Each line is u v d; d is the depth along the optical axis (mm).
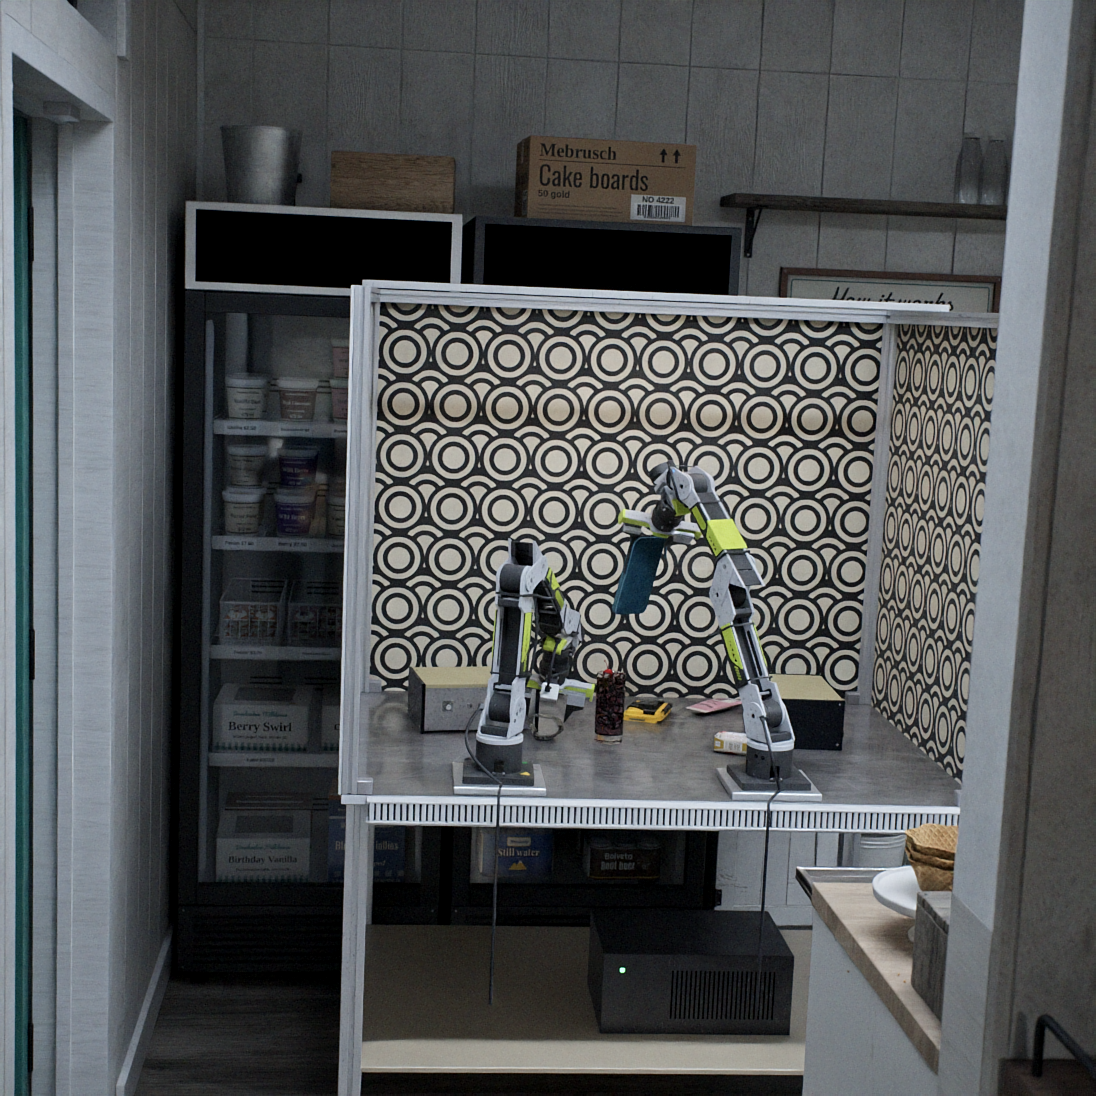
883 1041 2279
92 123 3192
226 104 4694
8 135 2287
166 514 4197
